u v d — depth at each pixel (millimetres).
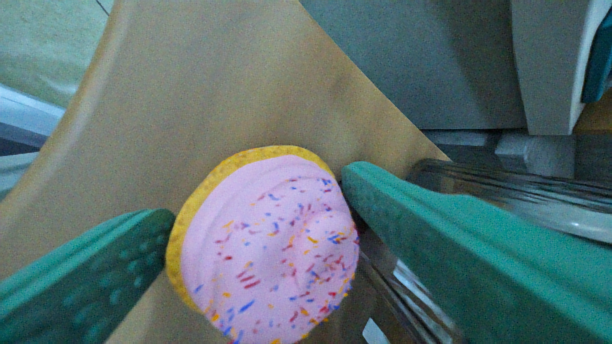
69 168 56
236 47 73
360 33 208
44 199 56
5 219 54
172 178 68
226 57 71
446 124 343
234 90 75
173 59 63
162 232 52
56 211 57
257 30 76
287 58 85
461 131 372
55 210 57
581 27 146
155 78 62
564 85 190
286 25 83
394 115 145
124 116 60
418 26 179
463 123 322
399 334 215
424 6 163
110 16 58
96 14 591
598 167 713
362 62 252
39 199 55
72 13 573
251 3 74
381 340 163
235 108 76
